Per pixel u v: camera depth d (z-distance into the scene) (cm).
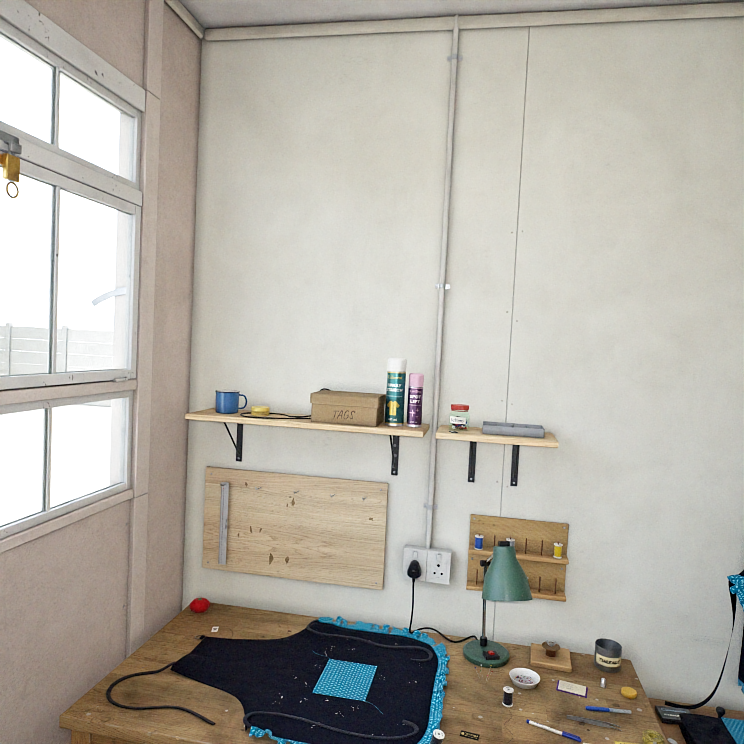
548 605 214.1
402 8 208.4
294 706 171.9
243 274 230.7
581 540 211.2
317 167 223.8
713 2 195.9
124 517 198.1
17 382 148.5
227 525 234.1
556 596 207.5
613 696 184.8
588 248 207.2
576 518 211.2
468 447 217.3
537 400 212.2
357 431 203.1
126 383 193.3
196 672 185.7
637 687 190.5
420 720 168.2
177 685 179.4
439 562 216.6
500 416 214.8
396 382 207.4
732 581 190.9
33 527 157.5
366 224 221.2
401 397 208.3
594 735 165.6
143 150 195.6
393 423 208.1
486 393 215.4
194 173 230.6
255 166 228.2
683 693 206.8
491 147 211.9
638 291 204.7
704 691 205.5
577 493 210.8
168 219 214.3
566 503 211.7
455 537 219.4
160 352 214.1
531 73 208.5
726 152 198.1
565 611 213.1
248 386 232.0
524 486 214.1
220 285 232.6
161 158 207.6
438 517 220.3
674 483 204.8
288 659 196.8
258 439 232.1
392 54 217.1
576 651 212.9
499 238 212.6
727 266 199.3
